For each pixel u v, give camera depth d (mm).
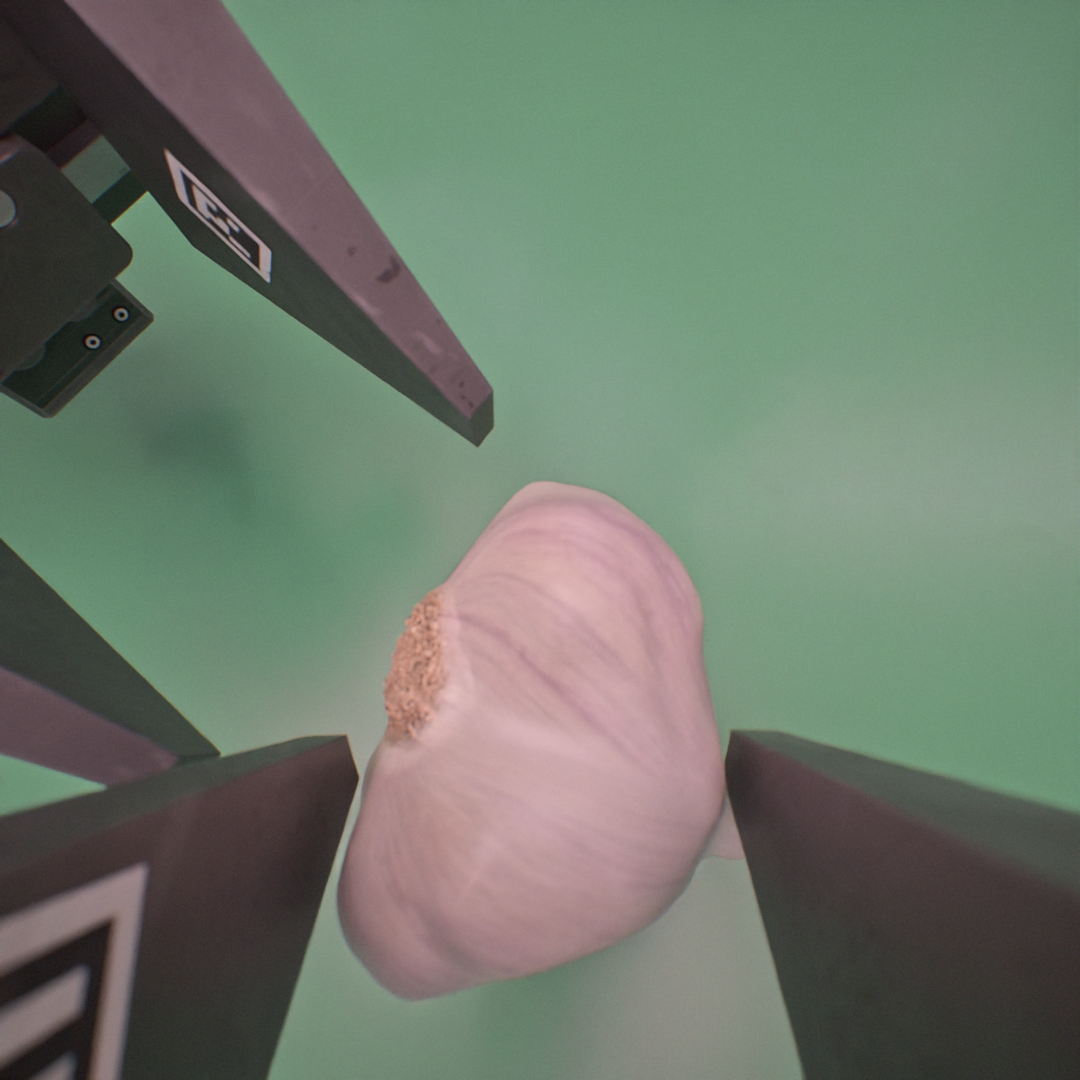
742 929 166
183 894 51
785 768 67
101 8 67
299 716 189
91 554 210
